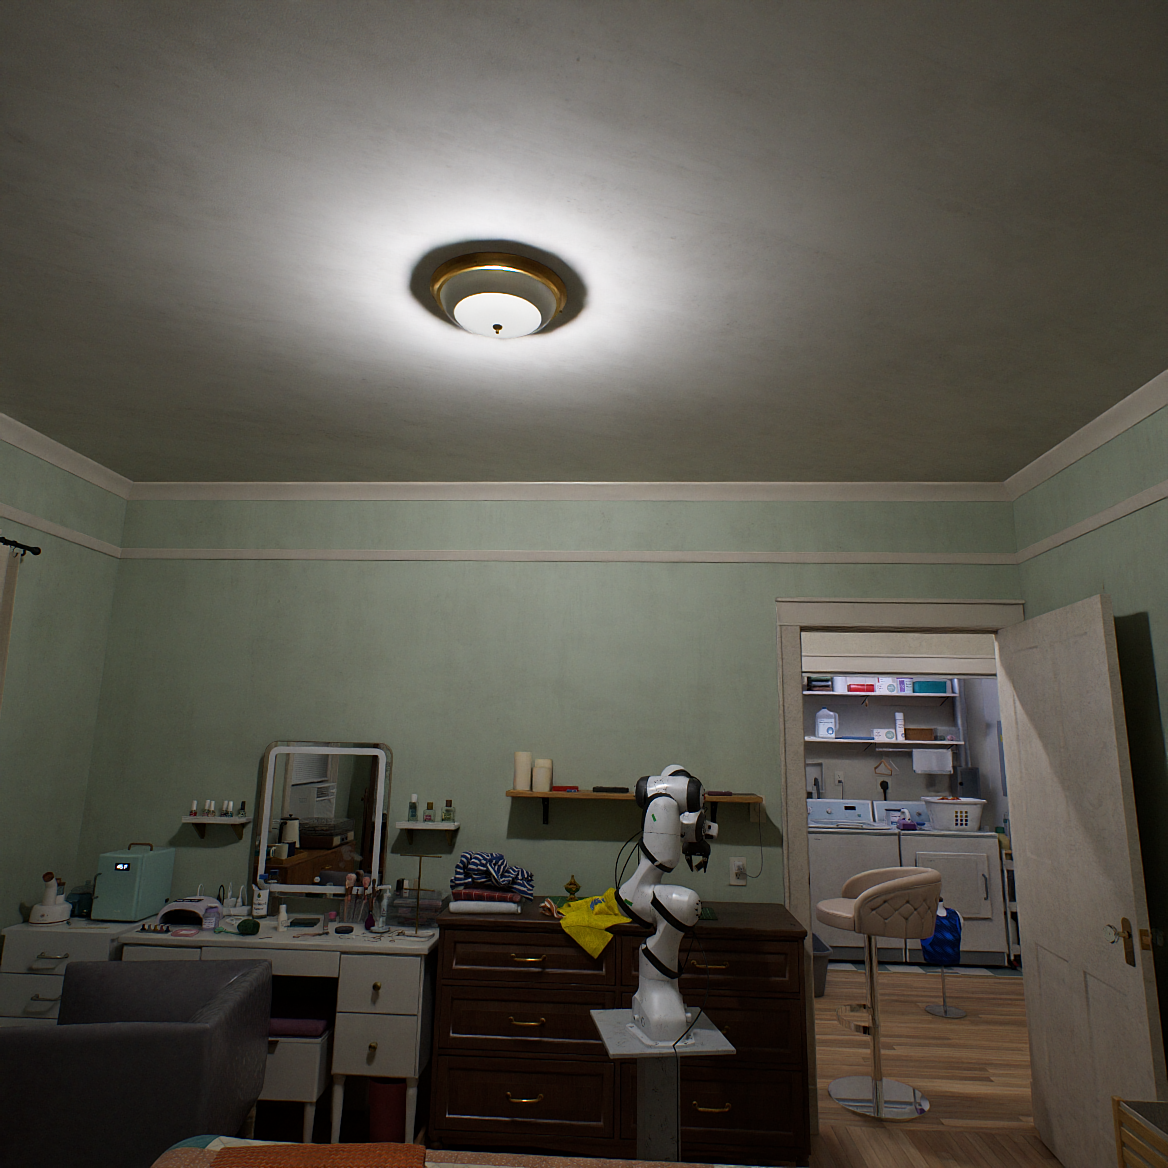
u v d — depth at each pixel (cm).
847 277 203.9
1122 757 252.7
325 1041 297.3
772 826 339.7
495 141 159.8
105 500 372.0
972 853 563.1
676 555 364.1
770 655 354.4
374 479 372.5
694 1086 278.2
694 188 172.2
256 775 357.2
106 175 171.9
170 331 238.4
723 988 283.6
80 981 269.5
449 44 137.6
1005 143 157.6
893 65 140.1
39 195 178.8
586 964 288.2
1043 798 306.1
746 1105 275.7
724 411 288.0
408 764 354.2
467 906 300.0
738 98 147.9
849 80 143.4
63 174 171.8
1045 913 304.7
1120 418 277.8
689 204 177.4
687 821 276.0
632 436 313.4
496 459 342.4
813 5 129.0
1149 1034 236.7
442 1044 285.3
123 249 198.2
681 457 335.5
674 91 146.6
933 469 343.9
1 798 311.6
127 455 346.7
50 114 155.1
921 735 635.2
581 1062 281.5
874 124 153.5
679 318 225.3
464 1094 281.7
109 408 296.4
